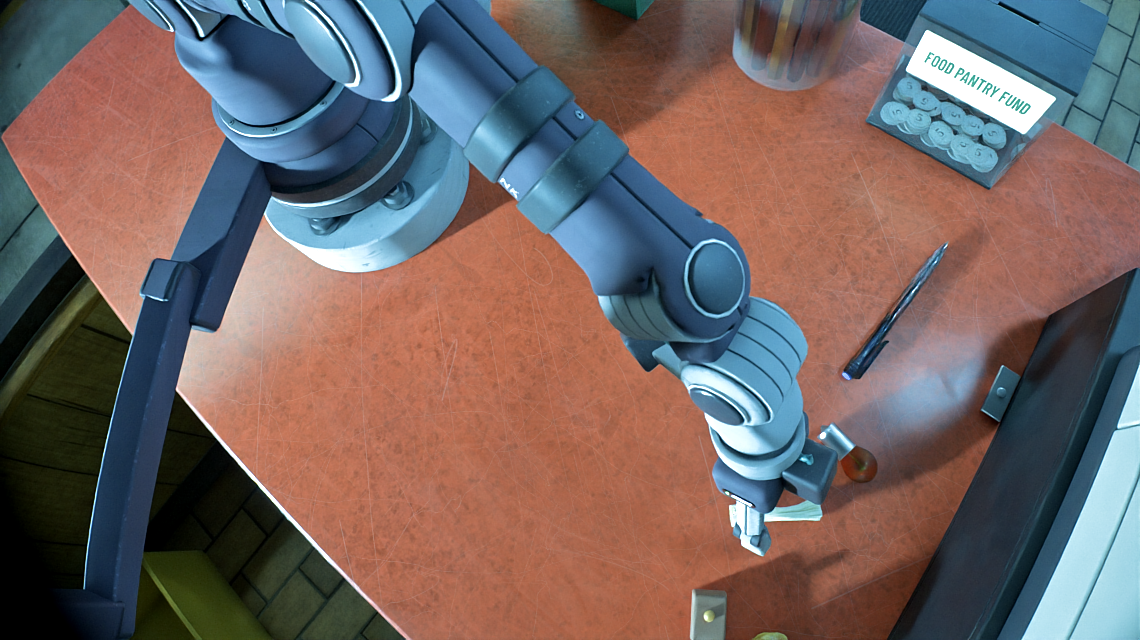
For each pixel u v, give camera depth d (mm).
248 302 482
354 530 406
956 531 371
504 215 503
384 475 421
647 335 220
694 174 510
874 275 464
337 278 487
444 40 184
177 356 332
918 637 326
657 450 420
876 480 403
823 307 456
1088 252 462
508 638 374
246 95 337
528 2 602
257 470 426
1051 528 287
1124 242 463
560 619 378
